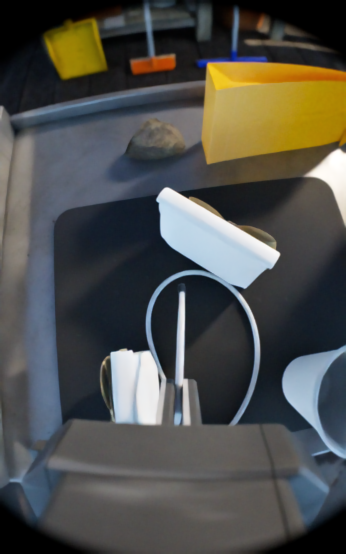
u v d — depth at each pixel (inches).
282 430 3.71
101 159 11.97
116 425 3.85
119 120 12.52
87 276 10.43
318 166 11.45
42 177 11.91
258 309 9.84
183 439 3.59
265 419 8.90
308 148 11.71
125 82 54.84
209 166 11.62
